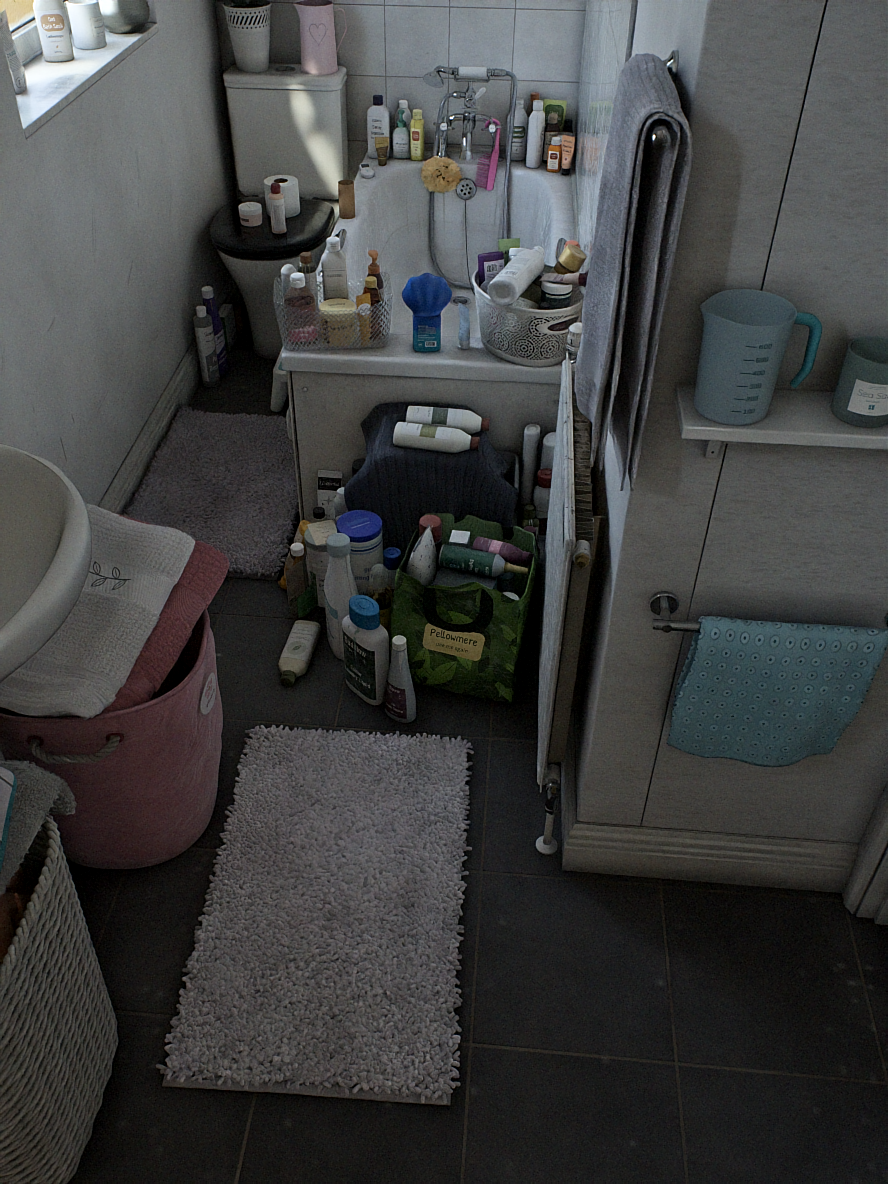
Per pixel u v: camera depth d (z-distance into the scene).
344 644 2.231
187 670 2.067
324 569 2.433
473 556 2.201
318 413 2.506
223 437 3.061
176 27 2.958
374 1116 1.609
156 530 1.785
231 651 2.399
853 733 1.669
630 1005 1.750
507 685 2.236
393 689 2.183
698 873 1.920
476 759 2.157
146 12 2.695
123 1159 1.560
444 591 2.162
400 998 1.739
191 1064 1.645
